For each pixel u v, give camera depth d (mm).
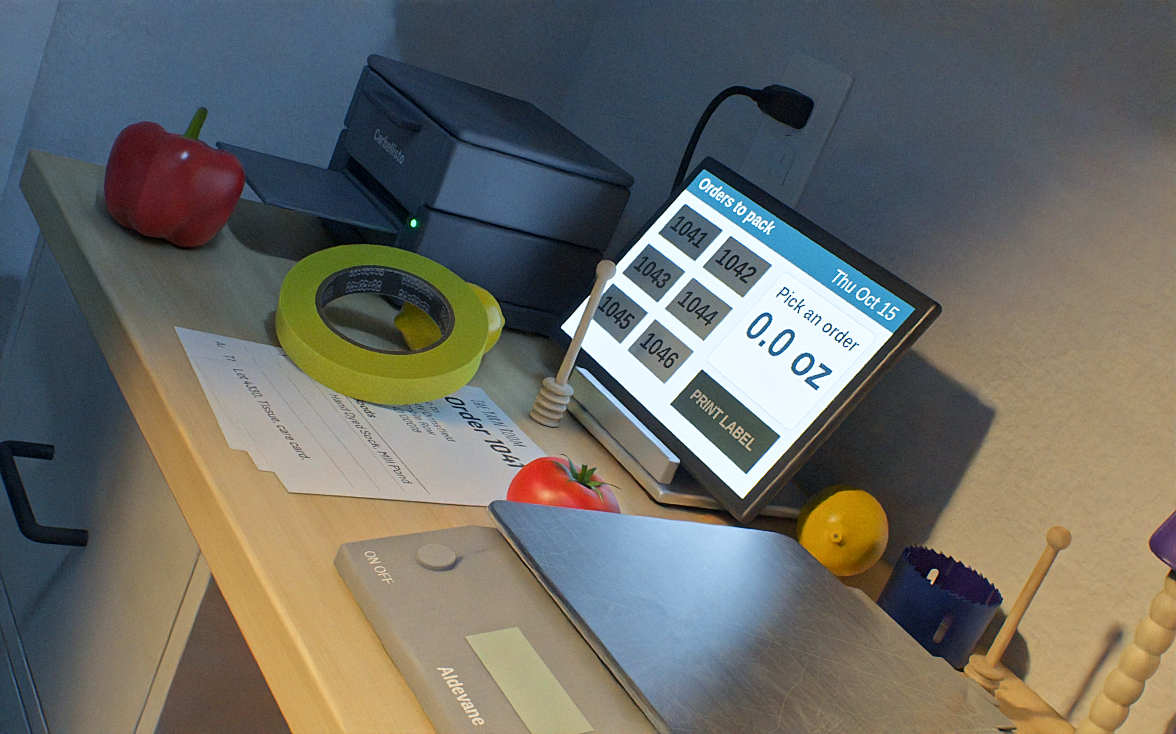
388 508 722
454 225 992
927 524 919
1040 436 862
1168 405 799
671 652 604
